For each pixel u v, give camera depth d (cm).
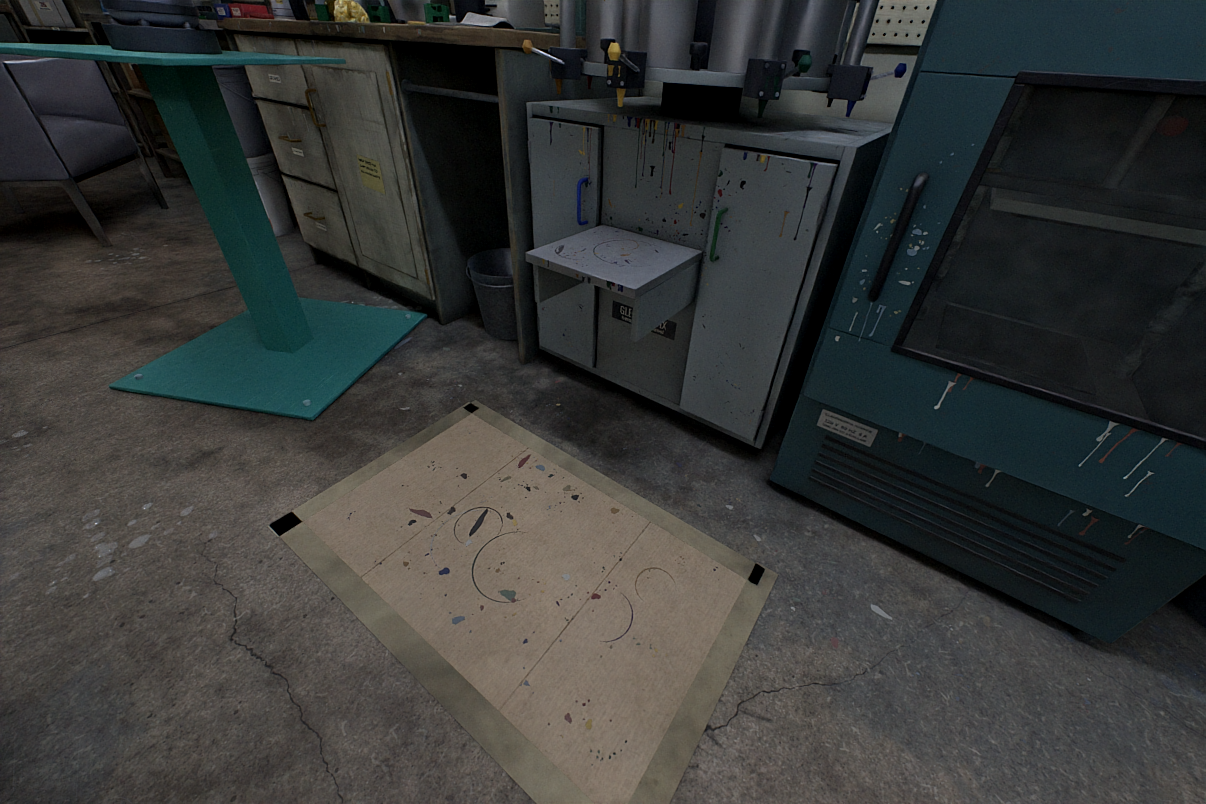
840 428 97.1
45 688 73.8
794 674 81.3
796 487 110.7
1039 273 112.3
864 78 85.5
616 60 78.6
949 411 81.1
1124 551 77.3
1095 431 70.4
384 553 96.2
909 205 67.3
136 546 94.7
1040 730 76.3
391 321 173.2
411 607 87.3
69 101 227.5
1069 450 73.4
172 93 110.7
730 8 77.3
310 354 152.5
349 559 94.7
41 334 156.2
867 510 102.2
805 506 112.5
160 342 156.1
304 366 146.8
